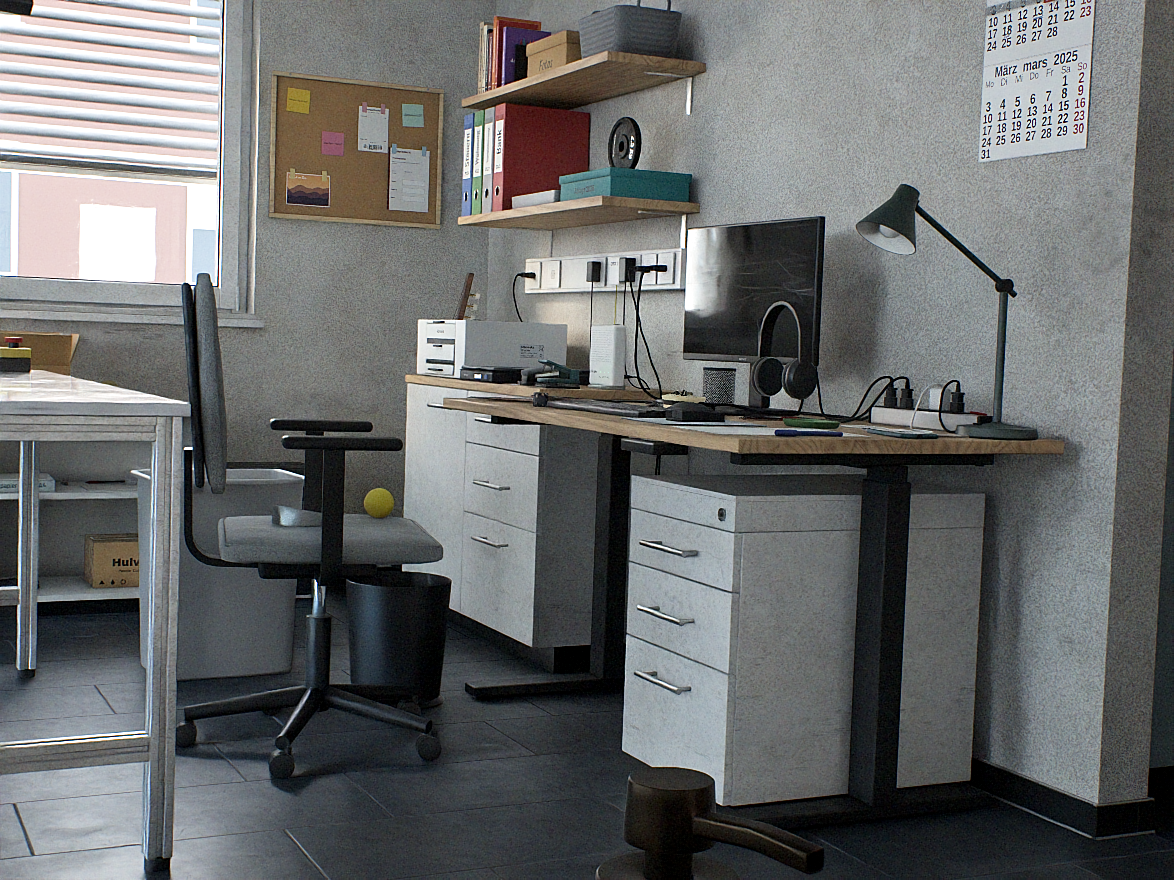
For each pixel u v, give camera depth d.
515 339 4.646
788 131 3.818
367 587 3.623
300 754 3.240
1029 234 3.050
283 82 5.187
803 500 2.902
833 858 2.704
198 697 3.705
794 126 3.794
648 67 4.133
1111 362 2.853
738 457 2.753
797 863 0.305
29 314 4.880
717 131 4.123
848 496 2.945
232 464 5.089
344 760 3.206
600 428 3.066
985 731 3.157
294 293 5.263
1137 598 2.885
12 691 3.703
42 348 4.608
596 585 3.940
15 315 4.863
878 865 2.677
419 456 4.866
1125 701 2.891
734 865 2.648
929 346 3.323
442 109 5.424
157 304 5.151
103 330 5.007
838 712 2.971
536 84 4.476
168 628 2.499
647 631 3.142
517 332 4.647
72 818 2.774
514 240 5.344
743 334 3.613
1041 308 3.018
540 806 2.939
